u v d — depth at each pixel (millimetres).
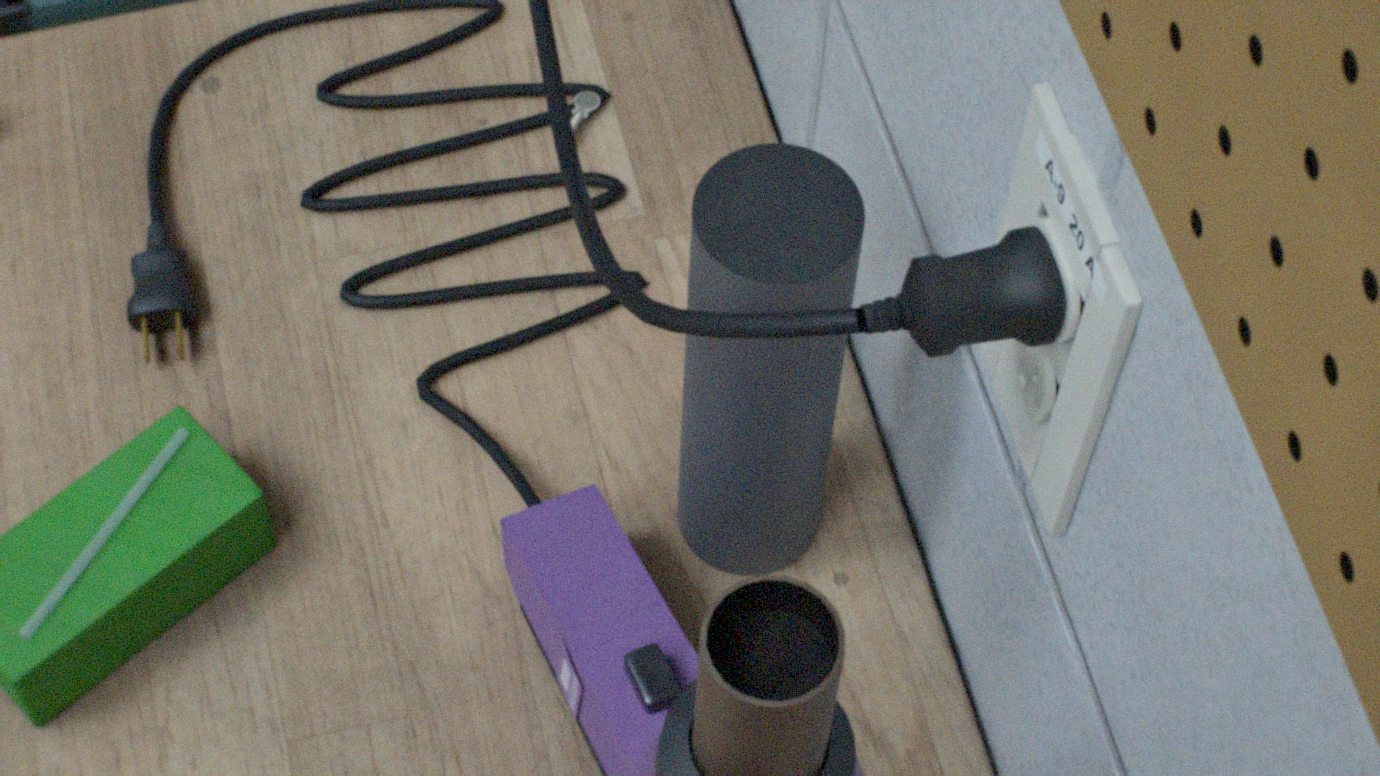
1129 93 462
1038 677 705
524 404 834
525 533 760
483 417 831
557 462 822
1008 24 611
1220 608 542
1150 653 598
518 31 926
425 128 898
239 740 762
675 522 811
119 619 751
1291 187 395
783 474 744
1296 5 378
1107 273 560
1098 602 633
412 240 870
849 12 771
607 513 764
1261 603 516
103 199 876
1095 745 660
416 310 854
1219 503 530
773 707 541
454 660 780
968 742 771
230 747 760
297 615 787
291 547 800
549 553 753
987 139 650
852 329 593
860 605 796
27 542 754
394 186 883
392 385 836
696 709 576
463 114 903
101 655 758
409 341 847
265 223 872
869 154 783
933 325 586
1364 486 389
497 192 881
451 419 824
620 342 849
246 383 835
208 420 826
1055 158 581
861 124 785
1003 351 658
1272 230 406
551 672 774
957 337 590
